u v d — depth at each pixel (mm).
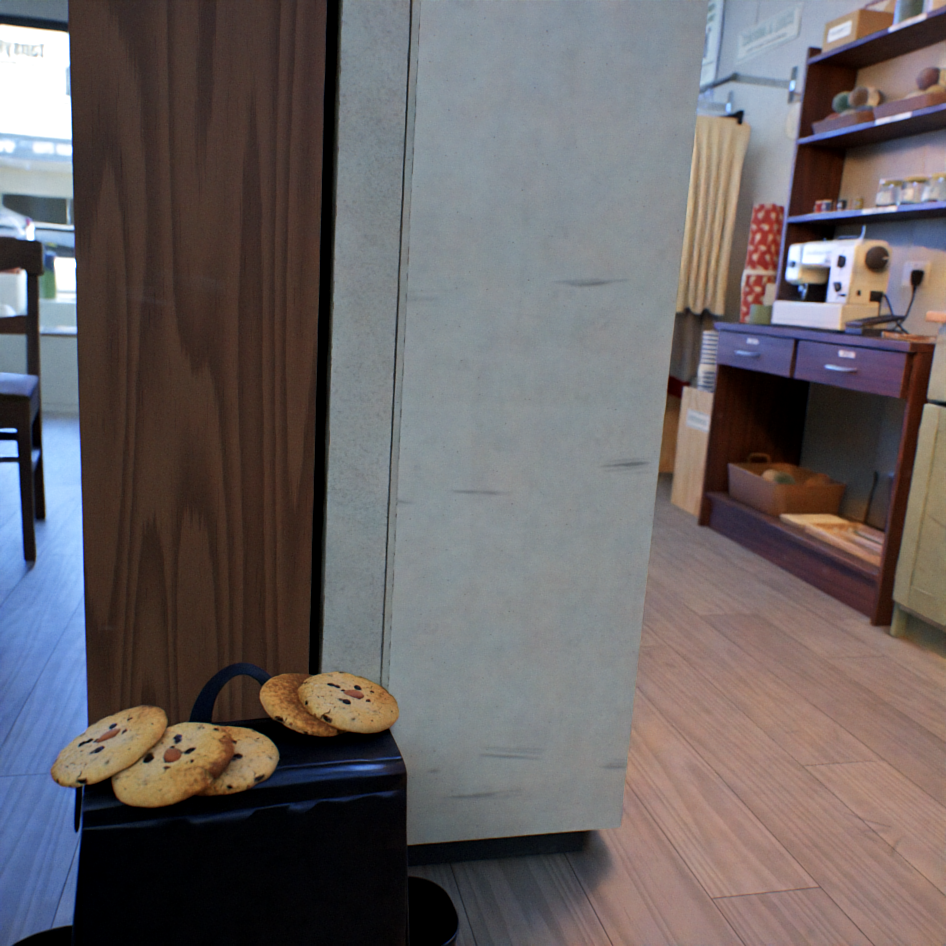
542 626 1284
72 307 5432
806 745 1793
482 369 1183
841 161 3290
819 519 3098
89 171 1031
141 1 1006
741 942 1228
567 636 1296
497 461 1215
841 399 3300
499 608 1263
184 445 1120
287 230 1093
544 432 1222
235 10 1029
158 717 822
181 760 777
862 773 1698
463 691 1278
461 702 1281
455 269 1147
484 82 1106
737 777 1655
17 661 1942
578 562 1275
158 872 782
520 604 1269
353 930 842
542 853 1390
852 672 2169
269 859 813
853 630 2455
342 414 1154
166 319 1083
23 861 1299
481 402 1193
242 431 1132
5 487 3401
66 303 5422
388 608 1226
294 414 1142
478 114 1113
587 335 1206
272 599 1187
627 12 1127
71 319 5446
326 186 1257
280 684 919
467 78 1101
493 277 1161
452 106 1104
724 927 1255
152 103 1030
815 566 2810
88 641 1145
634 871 1365
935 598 2249
